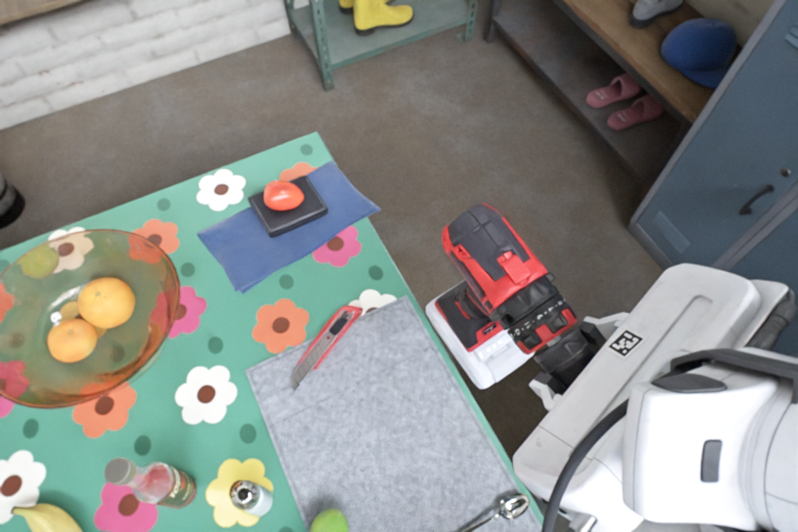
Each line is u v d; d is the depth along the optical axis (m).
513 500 0.710
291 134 2.034
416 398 0.781
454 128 2.042
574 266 1.745
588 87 1.960
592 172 1.933
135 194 1.903
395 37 2.118
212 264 0.898
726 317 0.337
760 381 0.257
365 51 2.080
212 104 2.115
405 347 0.819
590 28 1.694
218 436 0.761
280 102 2.117
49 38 1.880
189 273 0.890
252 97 2.132
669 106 1.537
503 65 2.208
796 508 0.235
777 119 1.173
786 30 1.081
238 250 0.906
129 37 2.004
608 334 0.426
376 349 0.818
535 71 2.189
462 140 2.012
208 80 2.181
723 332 0.333
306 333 0.836
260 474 0.736
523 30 2.117
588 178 1.920
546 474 0.333
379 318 0.843
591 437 0.287
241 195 0.967
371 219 1.842
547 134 2.023
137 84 2.173
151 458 0.747
